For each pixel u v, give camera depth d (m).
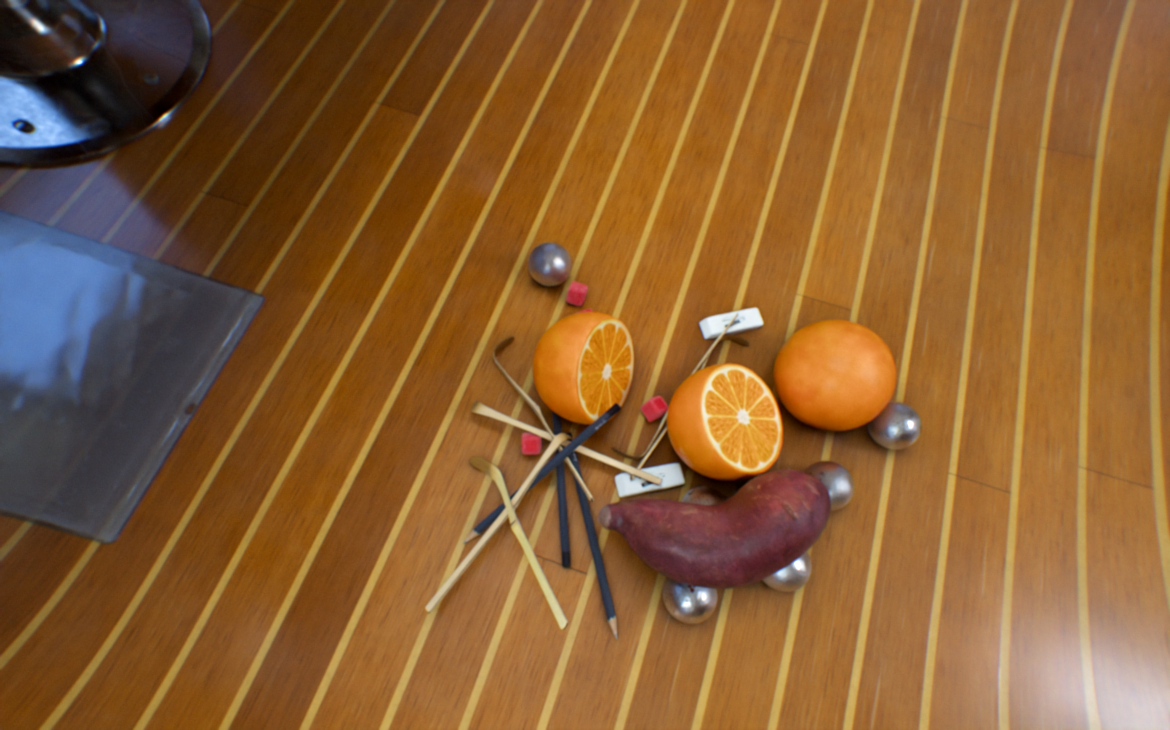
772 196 0.703
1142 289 0.671
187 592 0.523
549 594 0.448
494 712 0.497
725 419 0.518
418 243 0.663
